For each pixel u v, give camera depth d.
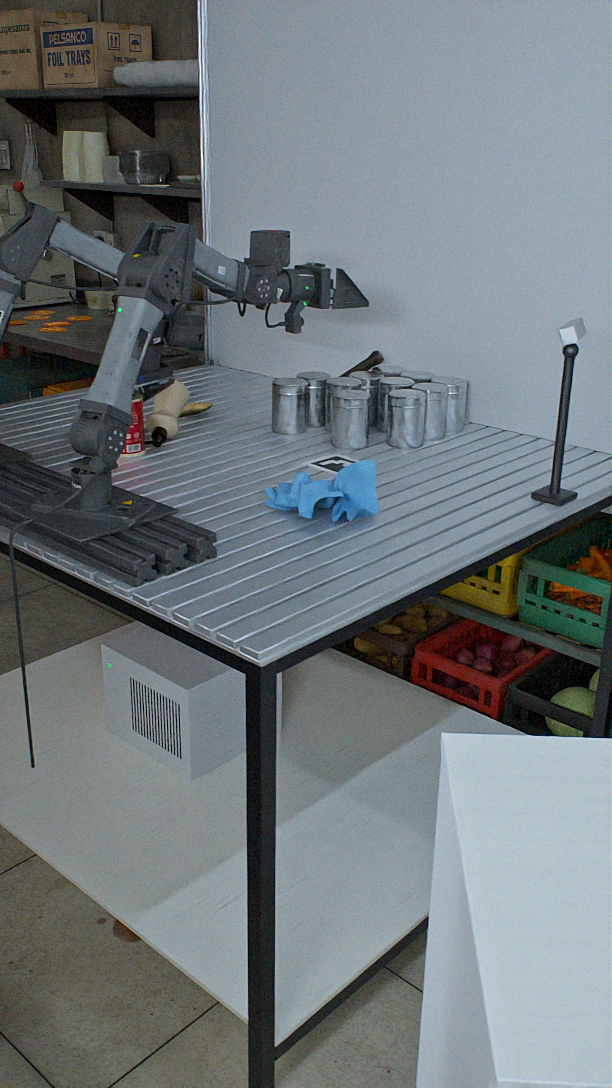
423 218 2.216
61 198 3.877
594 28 1.856
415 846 1.972
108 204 3.871
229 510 1.729
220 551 1.561
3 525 1.644
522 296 2.101
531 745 1.115
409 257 2.269
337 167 2.340
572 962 0.824
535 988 0.798
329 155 2.346
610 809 1.011
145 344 1.570
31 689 2.506
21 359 4.016
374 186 2.283
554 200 1.997
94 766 2.207
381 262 2.325
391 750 2.277
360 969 1.682
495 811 1.006
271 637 1.298
